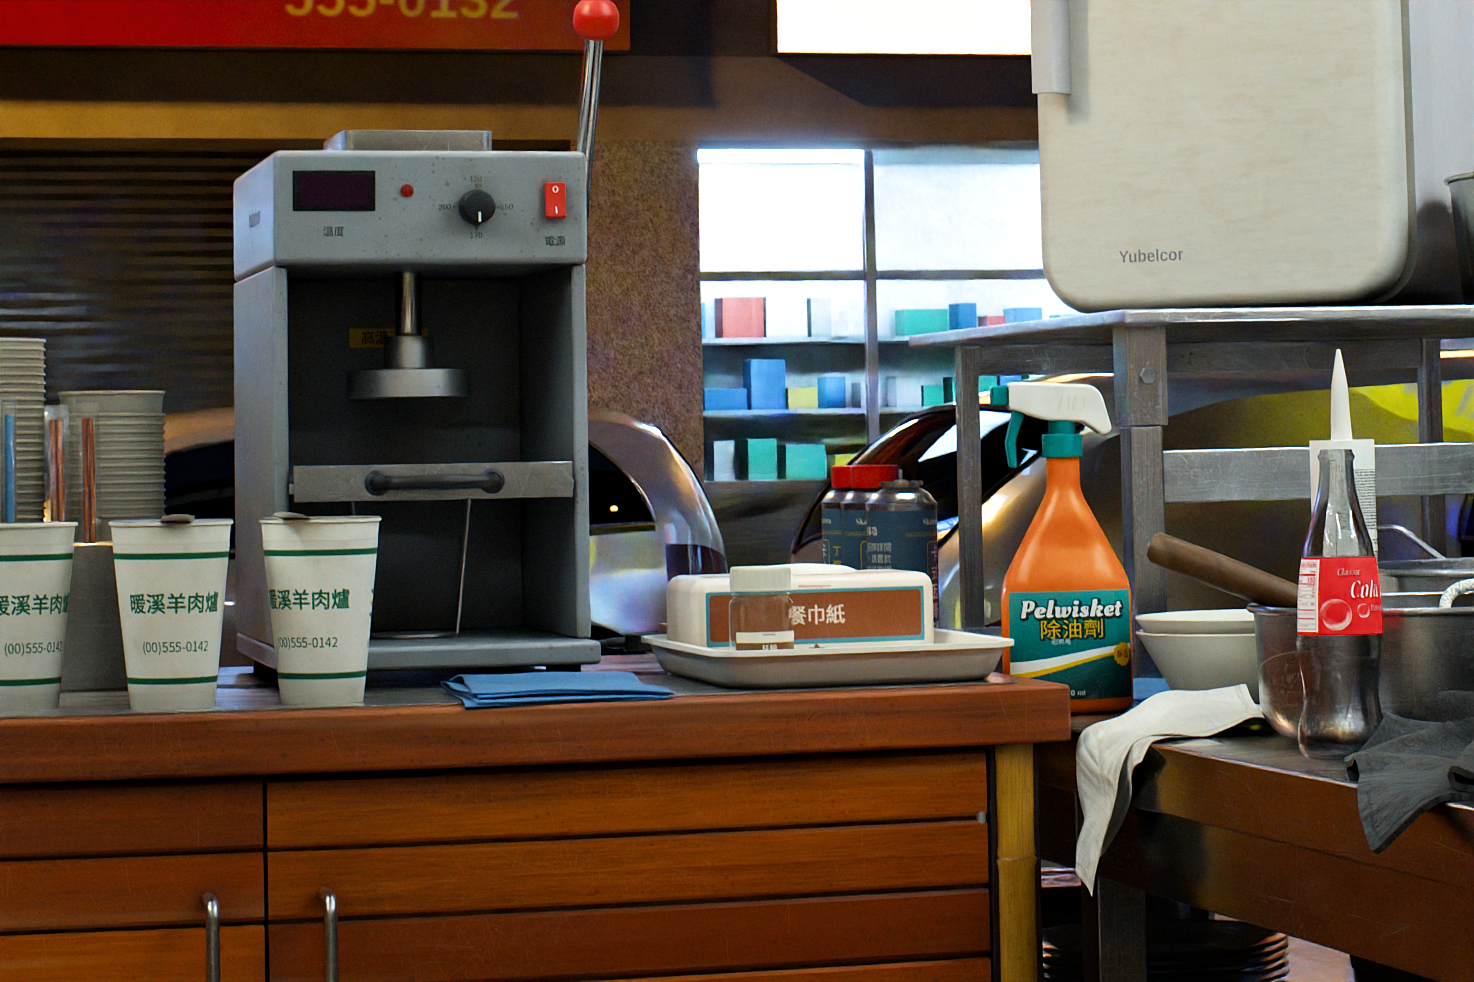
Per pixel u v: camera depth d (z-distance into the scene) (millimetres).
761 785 2751
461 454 3175
